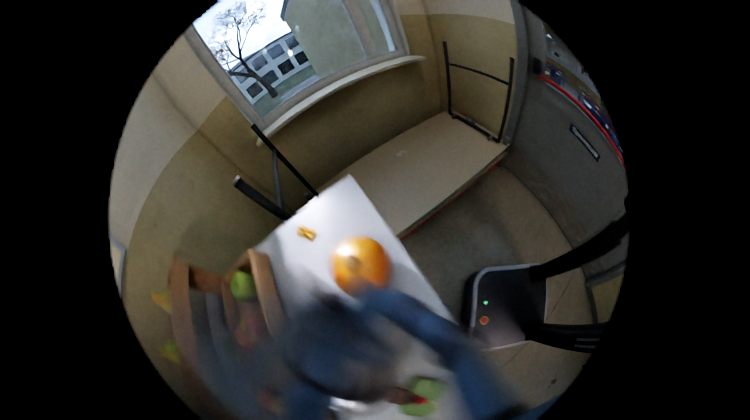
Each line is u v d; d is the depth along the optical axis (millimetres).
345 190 351
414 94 1149
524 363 419
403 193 985
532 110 528
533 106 498
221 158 724
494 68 539
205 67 259
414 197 949
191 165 437
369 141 1354
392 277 243
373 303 62
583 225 416
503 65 455
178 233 288
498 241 934
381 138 1387
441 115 1222
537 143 653
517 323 489
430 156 1047
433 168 997
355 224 306
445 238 1089
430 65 943
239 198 783
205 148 574
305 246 321
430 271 1027
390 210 962
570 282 485
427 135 1149
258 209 939
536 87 368
